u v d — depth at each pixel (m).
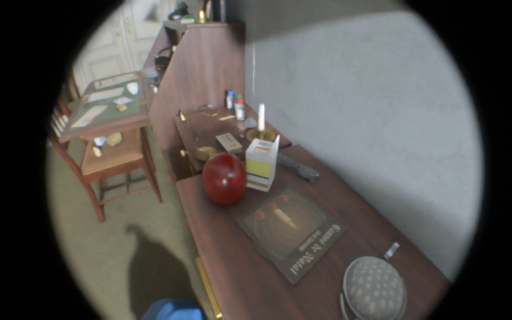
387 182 0.448
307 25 0.504
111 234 1.162
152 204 1.372
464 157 0.286
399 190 0.425
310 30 0.502
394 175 0.426
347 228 0.435
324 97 0.543
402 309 0.290
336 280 0.347
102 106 0.870
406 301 0.313
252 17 0.720
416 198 0.392
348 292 0.322
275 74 0.715
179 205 1.382
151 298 0.913
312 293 0.329
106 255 1.053
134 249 1.105
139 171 1.626
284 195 0.495
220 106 0.961
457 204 0.315
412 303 0.309
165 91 0.787
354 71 0.434
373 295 0.294
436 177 0.343
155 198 1.416
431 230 0.376
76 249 1.043
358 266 0.342
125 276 0.978
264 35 0.693
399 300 0.291
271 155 0.426
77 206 1.294
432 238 0.377
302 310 0.308
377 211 0.475
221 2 0.708
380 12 0.329
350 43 0.416
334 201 0.495
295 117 0.690
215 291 0.324
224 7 0.724
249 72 0.887
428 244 0.388
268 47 0.697
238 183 0.417
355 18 0.381
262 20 0.671
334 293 0.330
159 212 1.325
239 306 0.309
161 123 0.861
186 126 0.785
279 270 0.359
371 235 0.423
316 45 0.504
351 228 0.436
